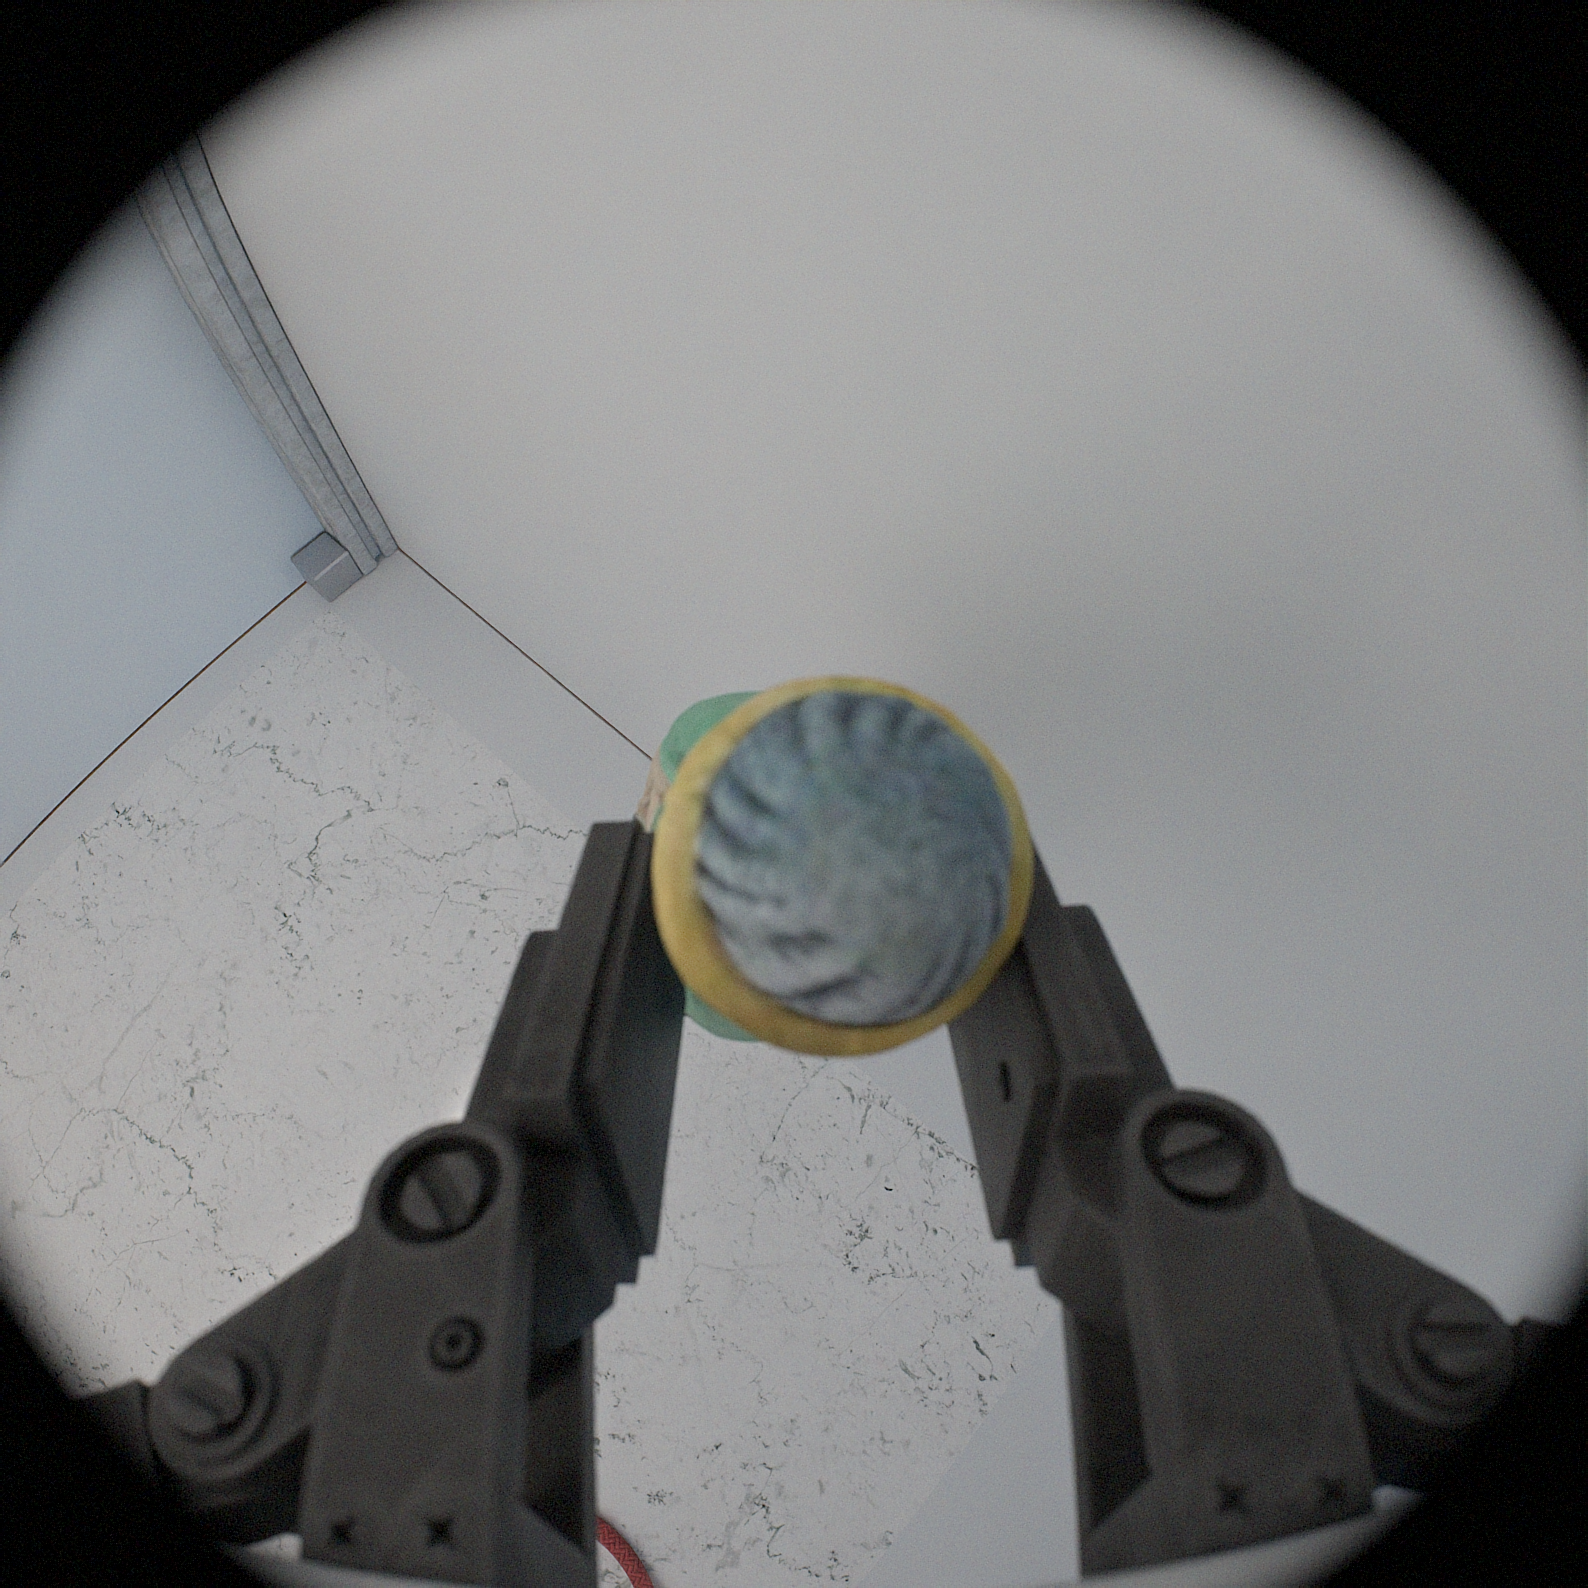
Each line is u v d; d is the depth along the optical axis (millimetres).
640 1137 76
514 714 494
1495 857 138
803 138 124
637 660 377
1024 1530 374
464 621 512
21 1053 400
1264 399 110
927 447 162
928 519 178
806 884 53
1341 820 160
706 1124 428
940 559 185
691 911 66
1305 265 92
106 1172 387
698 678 342
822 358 162
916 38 99
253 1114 406
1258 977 224
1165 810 198
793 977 59
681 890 66
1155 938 248
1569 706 108
